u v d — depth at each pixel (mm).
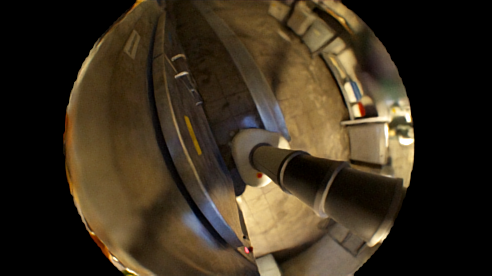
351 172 102
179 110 204
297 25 695
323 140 990
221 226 183
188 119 254
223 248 166
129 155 79
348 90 720
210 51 800
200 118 453
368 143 626
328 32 403
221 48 813
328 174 134
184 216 132
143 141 114
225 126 848
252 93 867
